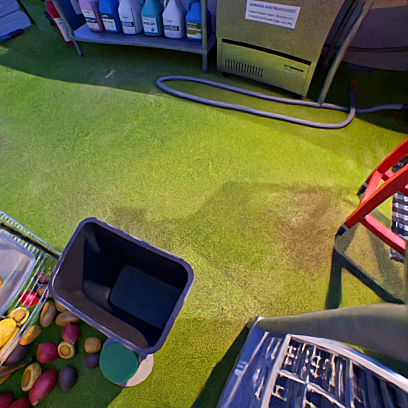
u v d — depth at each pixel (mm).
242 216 1093
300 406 489
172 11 1327
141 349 528
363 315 195
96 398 763
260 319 686
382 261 952
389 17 1394
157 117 1387
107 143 1317
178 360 825
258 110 1347
